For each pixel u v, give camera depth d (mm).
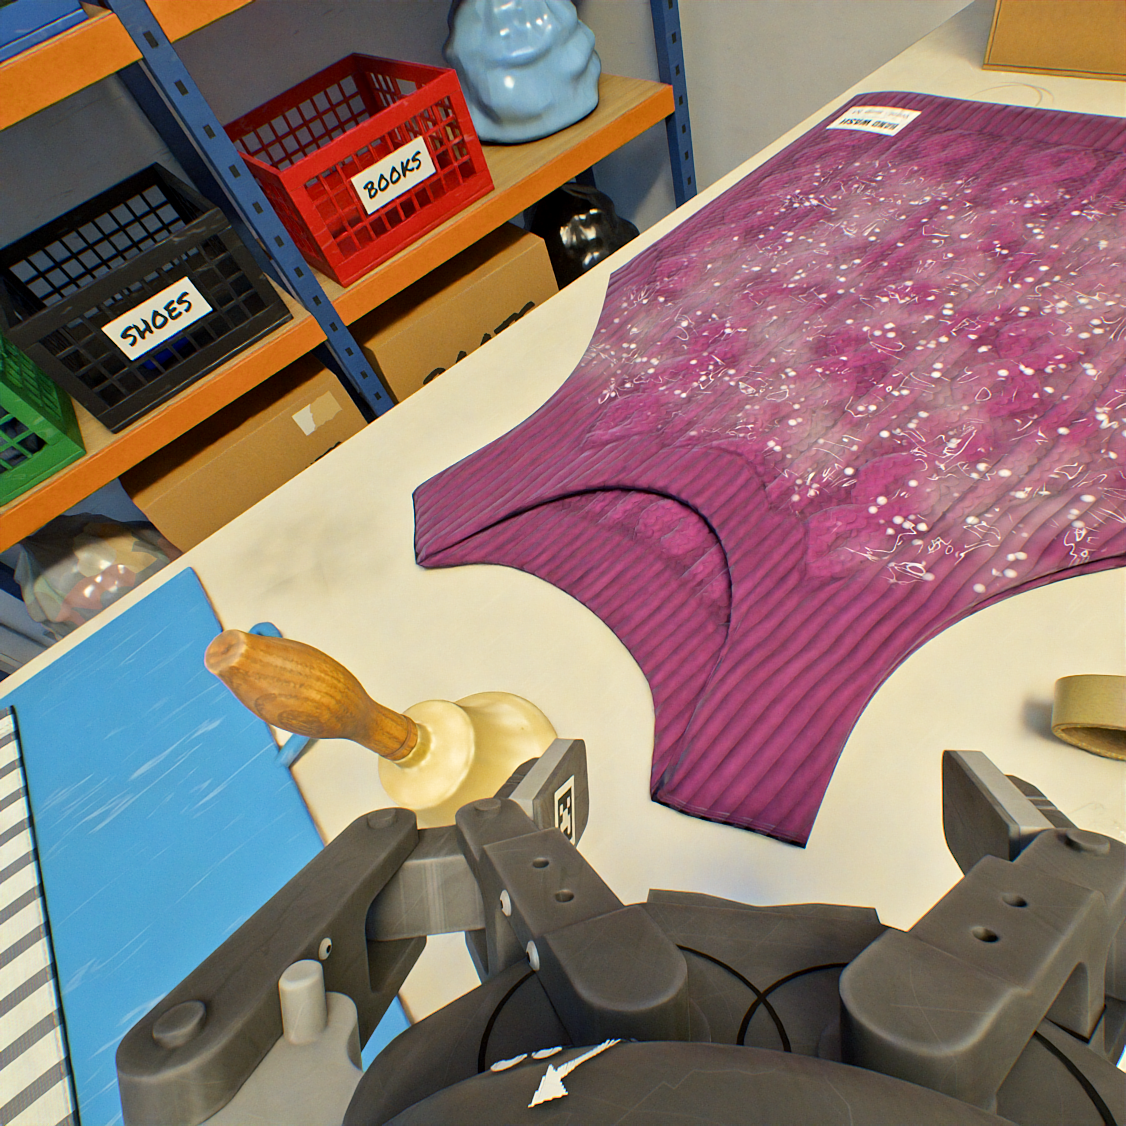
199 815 326
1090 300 367
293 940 86
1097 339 350
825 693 276
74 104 1165
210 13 868
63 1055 273
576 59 1259
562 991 68
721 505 349
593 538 368
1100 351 345
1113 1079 60
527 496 387
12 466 1035
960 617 291
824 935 82
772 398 385
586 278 534
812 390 381
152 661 394
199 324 1086
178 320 1060
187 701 370
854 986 62
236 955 84
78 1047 276
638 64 1500
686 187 1515
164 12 842
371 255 1186
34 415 1008
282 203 1148
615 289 489
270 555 438
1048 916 74
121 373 1055
